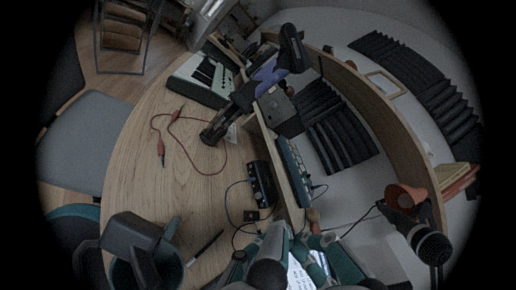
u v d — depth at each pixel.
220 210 0.211
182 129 0.221
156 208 0.110
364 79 0.215
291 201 0.242
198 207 0.175
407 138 0.133
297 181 0.261
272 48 0.437
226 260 0.147
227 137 0.359
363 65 0.320
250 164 0.352
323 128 0.466
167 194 0.137
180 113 0.231
